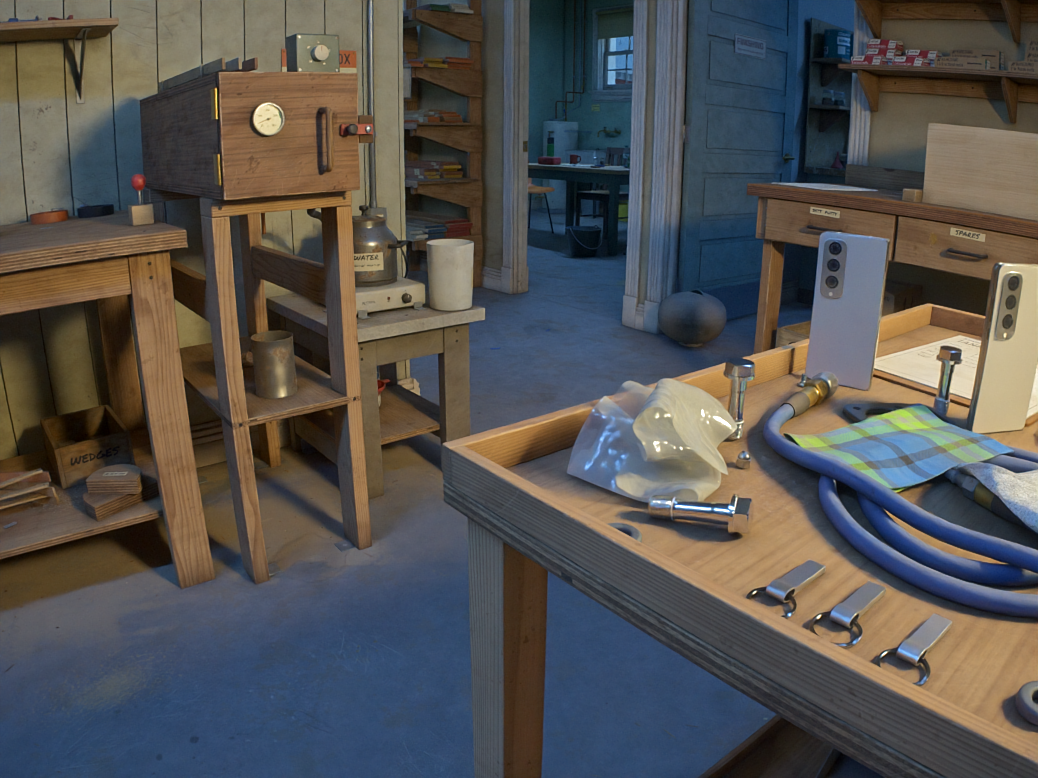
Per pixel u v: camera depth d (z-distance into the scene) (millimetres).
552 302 4705
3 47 1672
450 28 4468
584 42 9682
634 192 3930
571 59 9987
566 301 4739
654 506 489
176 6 1942
